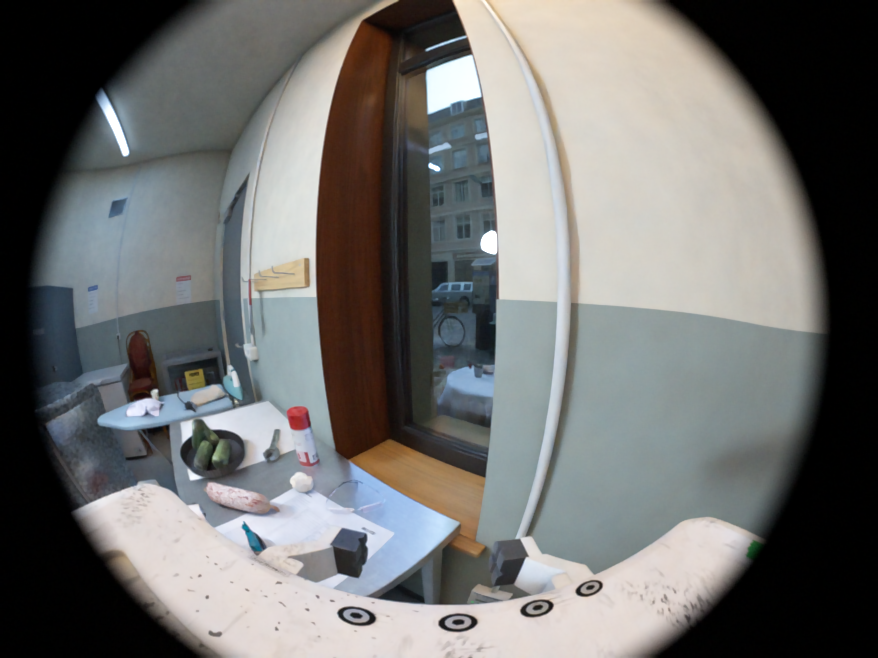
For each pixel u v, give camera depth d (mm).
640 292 252
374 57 652
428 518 490
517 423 379
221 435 694
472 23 263
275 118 953
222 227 1850
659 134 163
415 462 794
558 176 277
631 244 250
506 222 354
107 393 634
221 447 571
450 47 538
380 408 903
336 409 760
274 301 909
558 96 251
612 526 264
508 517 400
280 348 920
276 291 887
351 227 753
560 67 220
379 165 801
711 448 151
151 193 1202
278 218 841
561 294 303
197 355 1845
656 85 103
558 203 285
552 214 311
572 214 293
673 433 218
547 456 332
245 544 291
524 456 375
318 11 380
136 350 1282
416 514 504
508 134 322
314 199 662
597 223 275
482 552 428
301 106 740
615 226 260
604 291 284
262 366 1132
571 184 285
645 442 250
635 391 264
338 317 751
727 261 138
